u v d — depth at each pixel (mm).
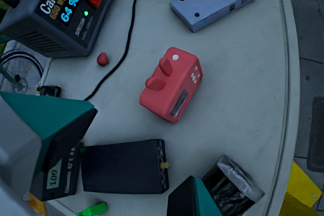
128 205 288
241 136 257
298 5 919
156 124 302
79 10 303
